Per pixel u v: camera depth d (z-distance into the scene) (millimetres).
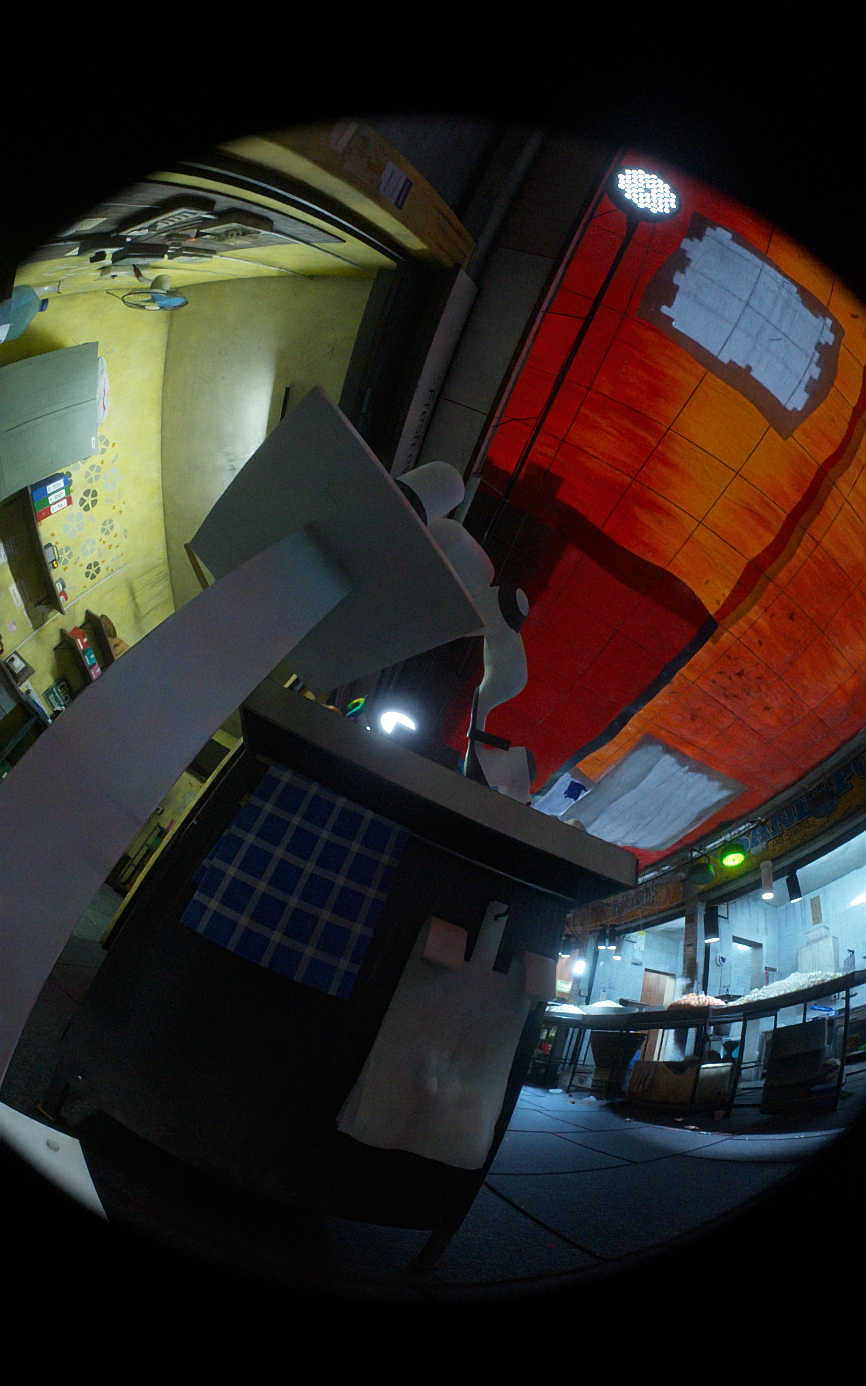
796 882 1906
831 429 745
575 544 1874
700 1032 2424
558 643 2332
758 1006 1244
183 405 1981
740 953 3972
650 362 1056
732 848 2662
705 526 1483
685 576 1702
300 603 384
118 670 228
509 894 611
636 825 3092
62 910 154
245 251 695
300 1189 209
